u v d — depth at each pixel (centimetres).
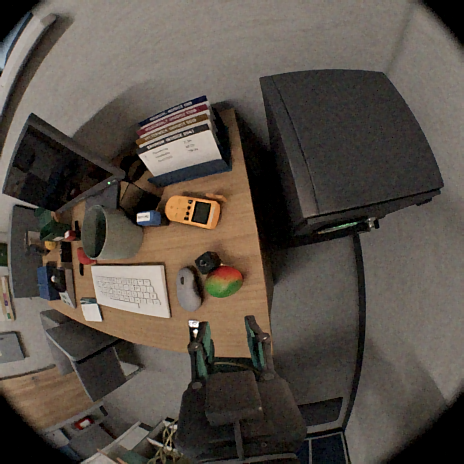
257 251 40.2
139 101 39.2
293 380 89.9
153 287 44.1
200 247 44.0
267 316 37.2
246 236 41.4
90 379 64.3
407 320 38.2
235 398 6.7
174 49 26.5
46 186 34.3
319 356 89.2
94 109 35.2
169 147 39.2
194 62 31.4
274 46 28.3
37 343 95.6
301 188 28.0
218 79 38.1
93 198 57.9
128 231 43.7
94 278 51.1
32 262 68.4
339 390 76.8
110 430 122.2
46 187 34.8
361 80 26.9
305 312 98.3
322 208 26.6
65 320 73.7
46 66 13.8
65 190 40.0
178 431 5.1
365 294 81.0
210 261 36.5
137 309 45.3
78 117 34.9
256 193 90.6
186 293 39.2
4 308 65.6
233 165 45.0
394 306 49.5
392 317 49.7
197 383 9.8
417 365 22.8
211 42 26.5
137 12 14.3
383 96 24.9
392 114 24.1
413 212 38.6
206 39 25.5
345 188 25.9
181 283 40.6
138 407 116.2
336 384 79.3
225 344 38.5
